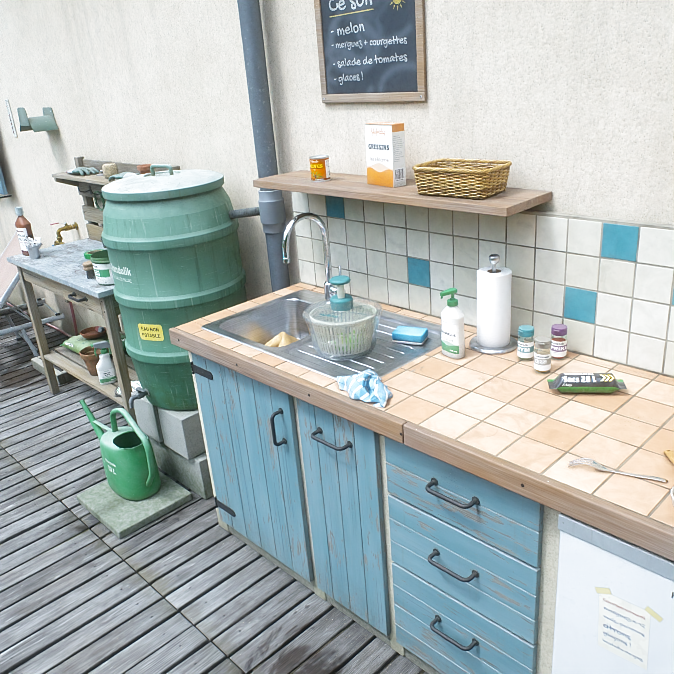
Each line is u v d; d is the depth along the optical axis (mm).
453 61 2001
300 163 2626
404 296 2415
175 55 2986
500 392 1795
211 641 2262
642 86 1649
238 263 2852
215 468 2606
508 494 1551
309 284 2787
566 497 1385
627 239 1769
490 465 1509
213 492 2739
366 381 1840
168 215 2566
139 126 3398
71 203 4295
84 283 3188
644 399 1704
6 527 2906
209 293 2711
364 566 2083
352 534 2069
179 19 2882
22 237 3732
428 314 2362
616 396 1728
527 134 1906
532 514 1518
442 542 1775
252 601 2398
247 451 2381
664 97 1622
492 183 1860
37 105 4187
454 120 2064
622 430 1578
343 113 2381
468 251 2149
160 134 3282
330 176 2428
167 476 3177
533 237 1965
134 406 3138
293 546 2361
